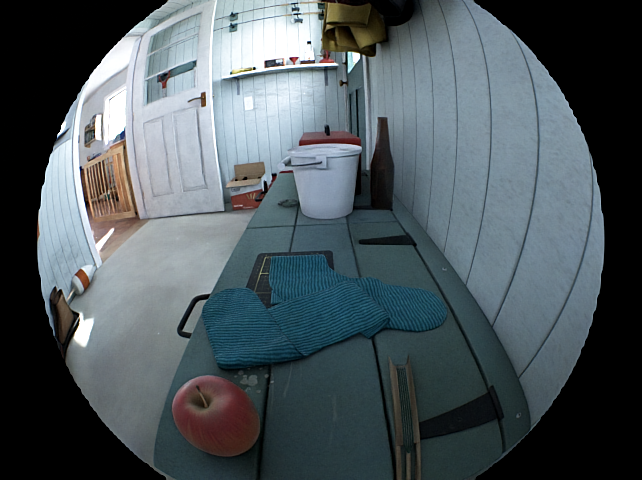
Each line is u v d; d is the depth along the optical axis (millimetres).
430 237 497
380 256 443
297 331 293
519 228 220
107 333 784
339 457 155
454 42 253
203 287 1137
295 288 359
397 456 143
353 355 263
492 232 279
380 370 243
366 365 249
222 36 1528
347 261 435
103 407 409
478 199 308
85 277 1037
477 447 126
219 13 1380
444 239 434
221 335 283
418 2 289
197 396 151
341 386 227
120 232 1838
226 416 135
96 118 2576
